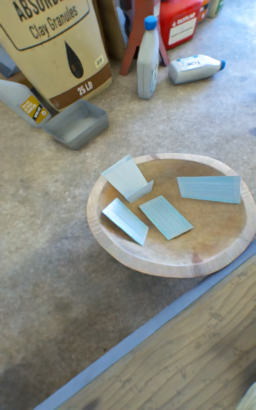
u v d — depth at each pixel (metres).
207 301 0.262
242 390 0.231
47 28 0.404
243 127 0.594
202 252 0.350
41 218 0.548
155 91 0.660
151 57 0.496
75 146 0.580
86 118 0.640
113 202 0.387
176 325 0.255
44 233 0.534
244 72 0.659
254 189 0.532
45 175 0.589
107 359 0.279
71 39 0.454
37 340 0.456
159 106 0.640
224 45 0.704
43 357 0.444
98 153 0.600
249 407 0.179
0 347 0.456
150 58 0.497
